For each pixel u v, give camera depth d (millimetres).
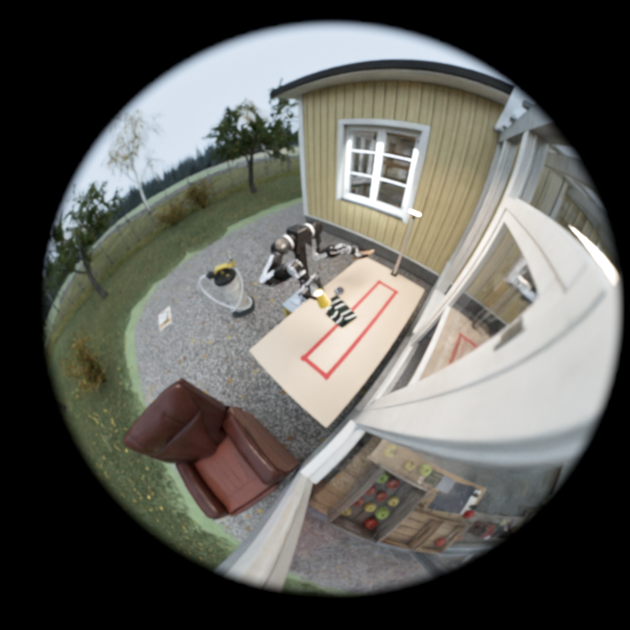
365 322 1189
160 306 2090
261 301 2175
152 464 620
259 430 1053
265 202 4616
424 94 583
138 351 1534
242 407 1373
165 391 542
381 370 1657
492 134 504
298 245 991
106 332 1502
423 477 524
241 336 1854
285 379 939
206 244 3165
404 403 392
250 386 1514
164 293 2278
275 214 3950
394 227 2234
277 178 7368
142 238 3976
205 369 1566
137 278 2608
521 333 118
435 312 867
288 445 1194
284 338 1103
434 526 242
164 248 3387
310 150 2072
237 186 6290
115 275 2770
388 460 617
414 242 2185
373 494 493
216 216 4275
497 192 604
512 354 120
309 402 864
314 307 1260
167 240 3719
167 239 3720
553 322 67
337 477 570
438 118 766
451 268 1294
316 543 485
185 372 1504
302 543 473
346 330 1149
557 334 58
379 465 559
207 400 768
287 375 954
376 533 289
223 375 1552
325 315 1219
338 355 1041
